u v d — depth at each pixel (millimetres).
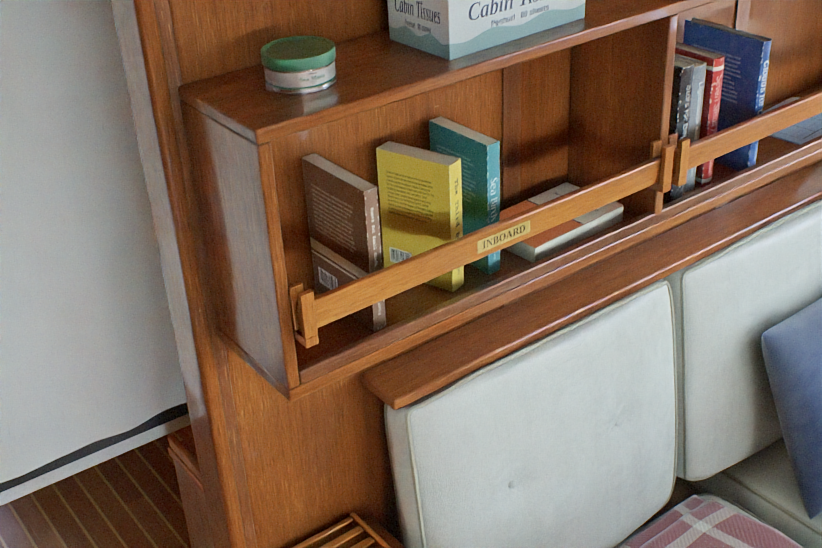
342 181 1232
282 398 1436
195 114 1147
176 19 1136
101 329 1668
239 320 1248
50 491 2706
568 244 1453
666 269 1722
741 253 1792
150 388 1778
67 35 1465
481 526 1573
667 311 1734
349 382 1502
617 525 1770
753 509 1974
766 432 1973
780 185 1960
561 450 1619
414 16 1218
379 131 1363
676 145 1458
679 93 1465
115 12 1147
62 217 1560
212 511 1493
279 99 1112
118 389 1729
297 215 1334
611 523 1754
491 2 1202
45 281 1587
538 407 1567
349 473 1575
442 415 1484
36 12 1425
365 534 1563
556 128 1564
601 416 1655
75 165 1540
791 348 1794
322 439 1513
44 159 1510
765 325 1875
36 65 1452
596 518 1719
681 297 1770
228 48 1186
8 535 2575
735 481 1997
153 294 1710
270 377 1229
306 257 1368
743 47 1555
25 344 1606
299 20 1228
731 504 1943
